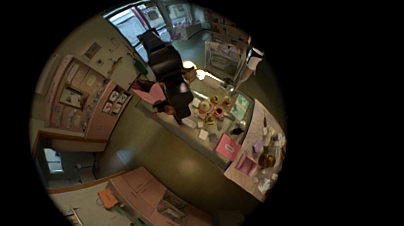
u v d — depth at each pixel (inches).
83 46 19.02
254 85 28.91
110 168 78.60
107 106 63.65
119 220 17.55
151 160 59.27
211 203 32.35
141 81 17.07
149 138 63.21
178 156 51.81
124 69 63.97
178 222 23.72
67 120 41.63
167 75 5.93
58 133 29.23
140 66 66.49
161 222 18.16
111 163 78.65
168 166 53.18
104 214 16.29
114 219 16.40
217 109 15.49
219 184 34.99
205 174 41.53
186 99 6.50
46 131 17.79
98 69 44.20
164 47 4.36
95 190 26.08
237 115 13.18
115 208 23.69
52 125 25.80
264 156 6.37
